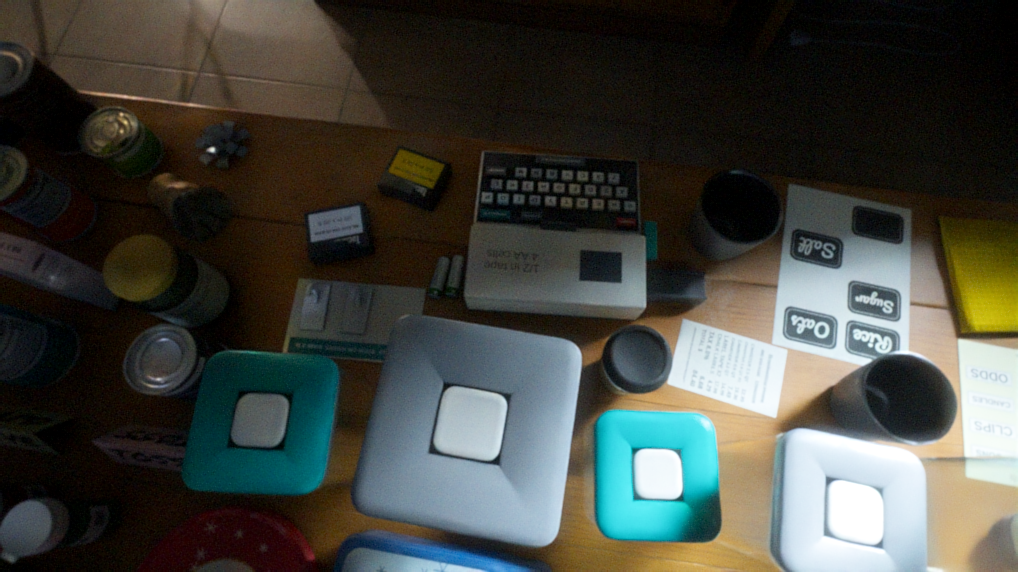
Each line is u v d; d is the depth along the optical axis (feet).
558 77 5.339
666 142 5.115
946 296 2.069
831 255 2.115
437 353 1.427
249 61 5.382
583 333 2.018
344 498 1.837
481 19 5.511
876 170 5.032
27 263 1.650
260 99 5.244
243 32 5.492
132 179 2.209
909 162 5.060
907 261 2.111
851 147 5.107
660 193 2.200
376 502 1.314
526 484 1.328
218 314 1.983
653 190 2.204
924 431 1.709
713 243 1.911
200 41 5.455
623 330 1.661
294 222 2.155
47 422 1.842
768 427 1.916
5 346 1.704
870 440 1.903
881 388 1.915
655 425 1.548
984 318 1.999
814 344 2.005
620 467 1.513
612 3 5.059
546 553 1.788
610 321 2.033
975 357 1.993
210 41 5.456
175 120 2.296
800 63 5.403
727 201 2.065
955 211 2.180
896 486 1.315
